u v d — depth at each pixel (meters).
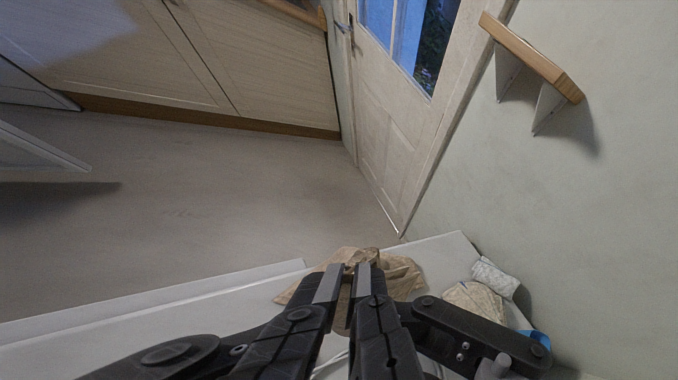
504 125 0.369
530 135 0.337
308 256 0.933
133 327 0.203
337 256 0.318
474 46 0.339
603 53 0.231
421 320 0.065
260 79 0.959
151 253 0.694
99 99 0.829
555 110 0.290
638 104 0.225
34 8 0.592
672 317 0.278
